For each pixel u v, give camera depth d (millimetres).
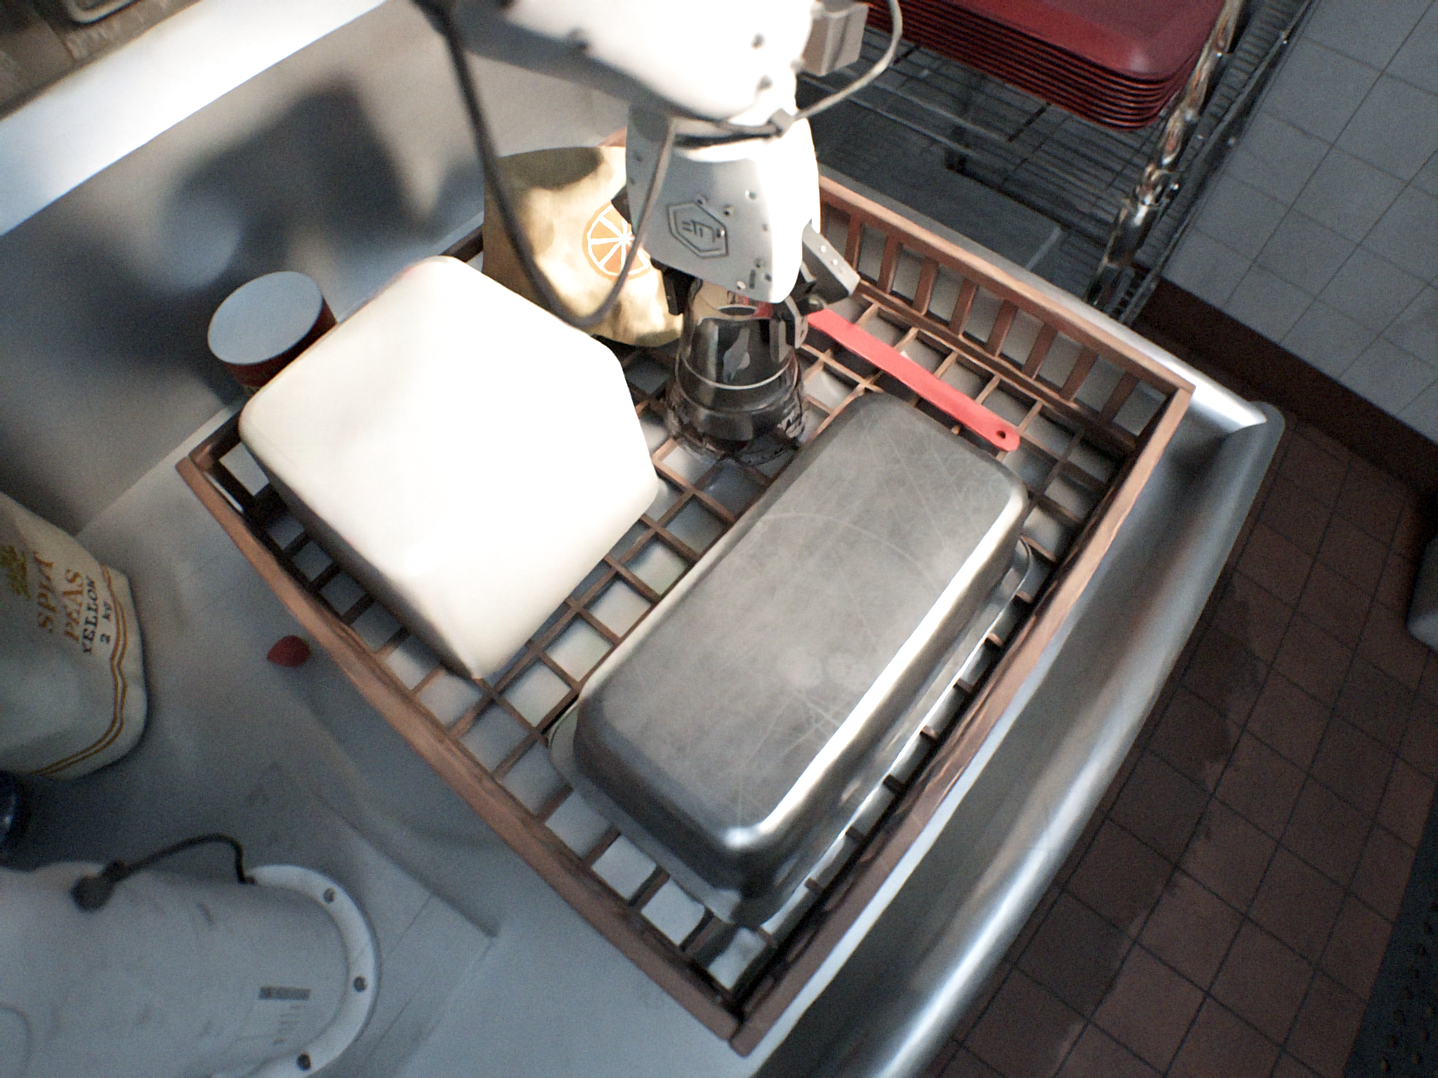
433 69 602
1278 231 1411
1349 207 1278
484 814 371
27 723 390
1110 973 1110
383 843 454
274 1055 345
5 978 176
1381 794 1223
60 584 445
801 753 373
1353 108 1165
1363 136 1183
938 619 408
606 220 619
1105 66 582
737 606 412
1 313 435
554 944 426
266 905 350
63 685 407
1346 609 1411
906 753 480
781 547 429
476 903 437
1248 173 1377
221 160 505
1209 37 453
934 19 656
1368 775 1242
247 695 502
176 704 498
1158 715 1325
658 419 612
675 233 421
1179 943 1125
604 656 504
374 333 462
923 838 453
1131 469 468
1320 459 1596
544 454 422
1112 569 540
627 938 342
